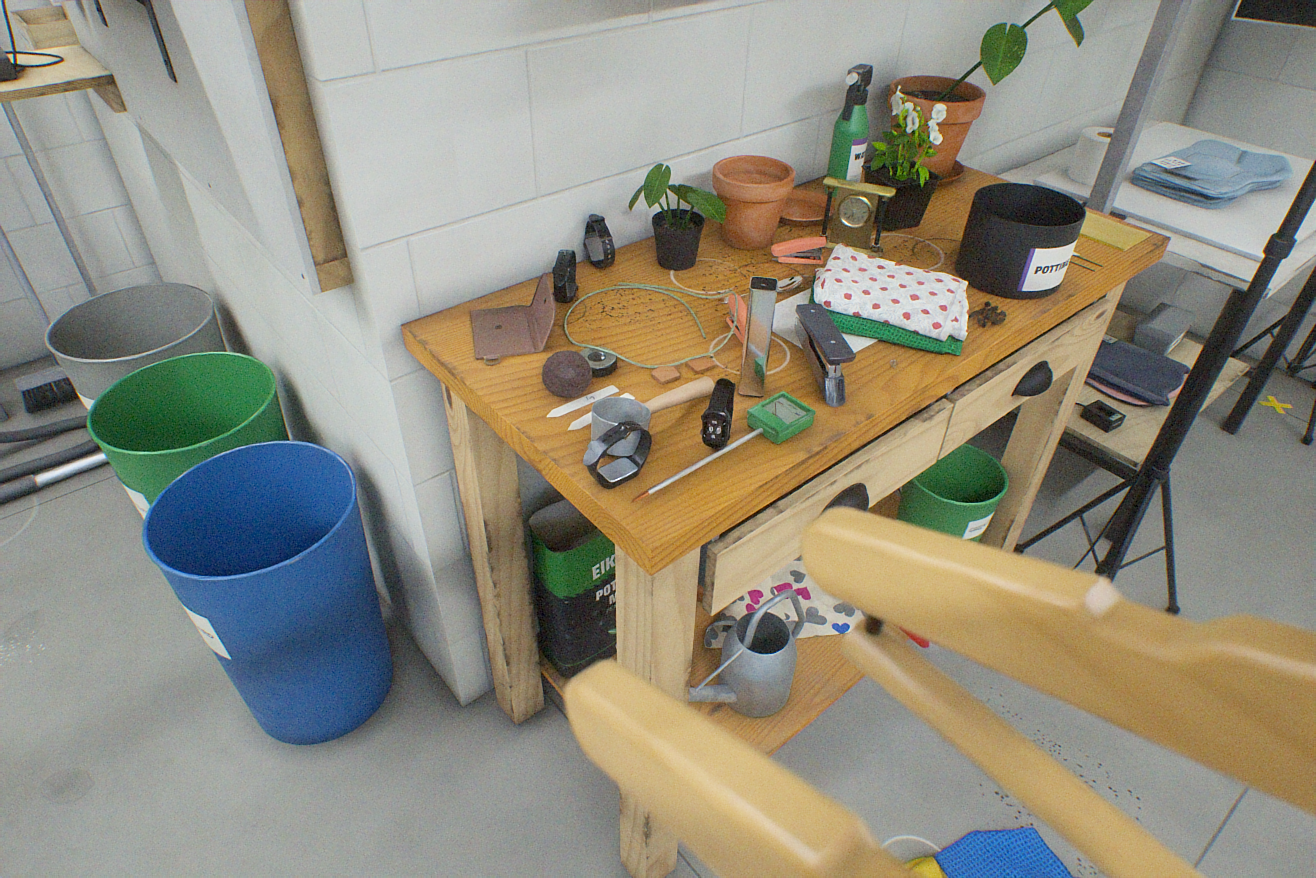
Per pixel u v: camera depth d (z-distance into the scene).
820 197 1.456
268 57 0.917
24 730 1.629
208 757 1.593
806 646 1.650
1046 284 1.204
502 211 1.154
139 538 2.033
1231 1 2.422
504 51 1.038
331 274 1.090
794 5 1.316
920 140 1.285
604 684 0.157
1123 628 0.142
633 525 0.841
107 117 2.249
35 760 1.581
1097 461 2.033
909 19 1.517
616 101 1.186
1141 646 0.139
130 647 1.785
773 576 1.789
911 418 1.137
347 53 0.919
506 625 1.466
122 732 1.630
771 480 0.903
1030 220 1.287
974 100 1.442
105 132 2.394
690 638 1.036
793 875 0.114
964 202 1.488
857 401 1.013
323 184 1.026
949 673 1.773
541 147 1.143
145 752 1.598
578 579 1.416
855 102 1.393
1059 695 0.156
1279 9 1.353
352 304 1.164
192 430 1.823
